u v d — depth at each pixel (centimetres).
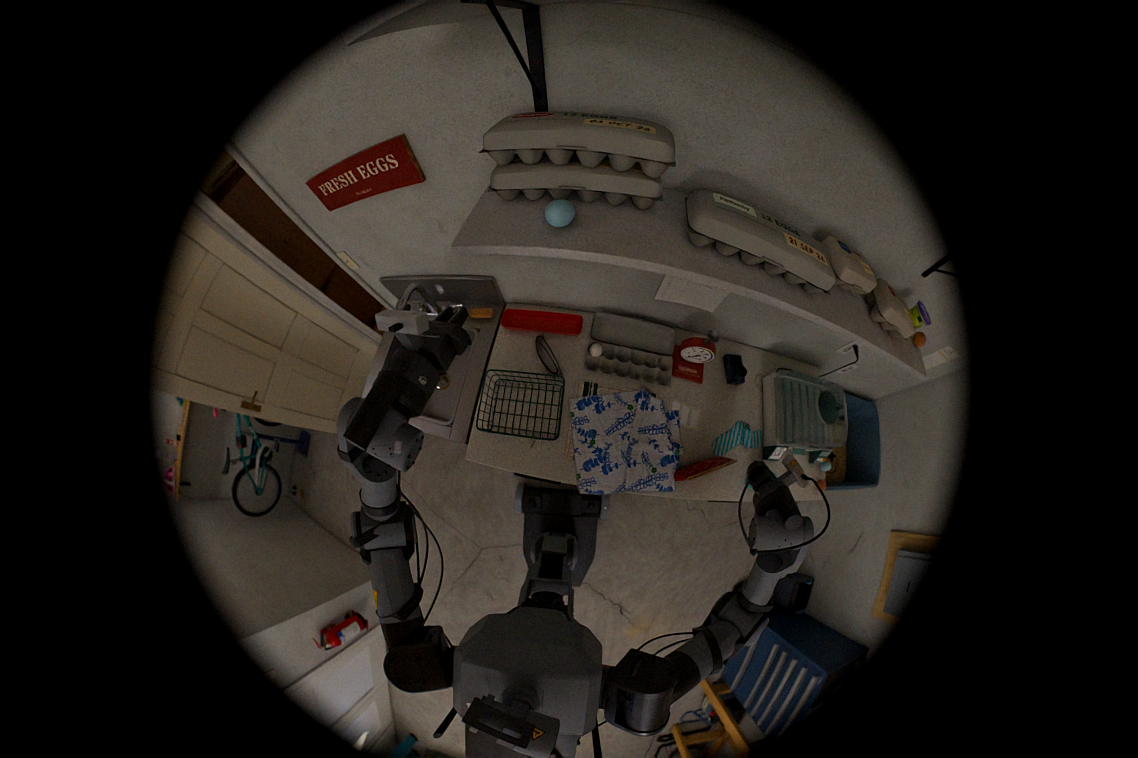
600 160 27.4
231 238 45.6
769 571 28.6
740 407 76.2
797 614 82.3
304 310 109.8
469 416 80.9
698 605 123.3
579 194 34.1
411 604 29.9
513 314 90.1
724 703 68.7
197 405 64.4
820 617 66.6
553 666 23.9
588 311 90.2
